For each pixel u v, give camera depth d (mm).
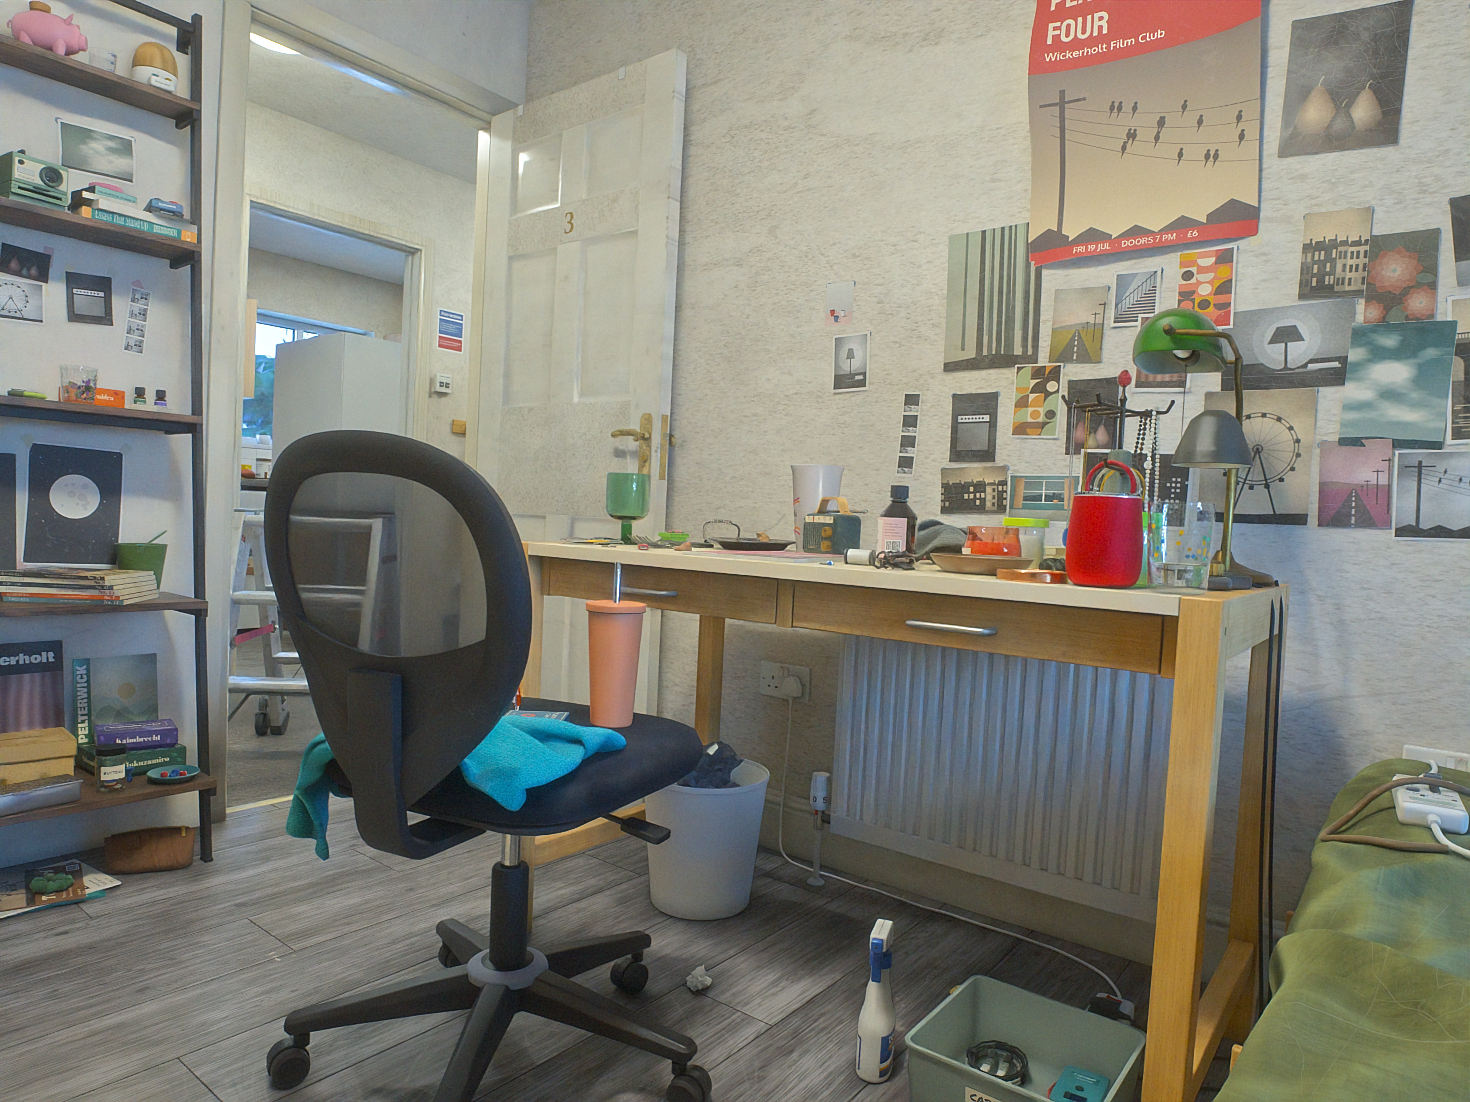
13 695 1880
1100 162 1777
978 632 1153
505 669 1025
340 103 3605
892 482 2068
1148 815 1604
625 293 2408
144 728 1967
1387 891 690
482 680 1035
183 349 2119
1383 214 1503
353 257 5910
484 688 1036
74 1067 1243
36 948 1562
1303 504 1574
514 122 2681
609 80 2437
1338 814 1000
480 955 1342
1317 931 594
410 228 4220
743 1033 1433
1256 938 1446
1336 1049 483
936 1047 1322
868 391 2105
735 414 2340
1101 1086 1275
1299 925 662
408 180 4194
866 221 2106
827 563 1344
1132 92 1734
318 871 1973
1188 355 1489
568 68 2724
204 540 2007
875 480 2094
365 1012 1262
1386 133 1495
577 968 1418
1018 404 1886
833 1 2157
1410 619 1484
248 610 5301
